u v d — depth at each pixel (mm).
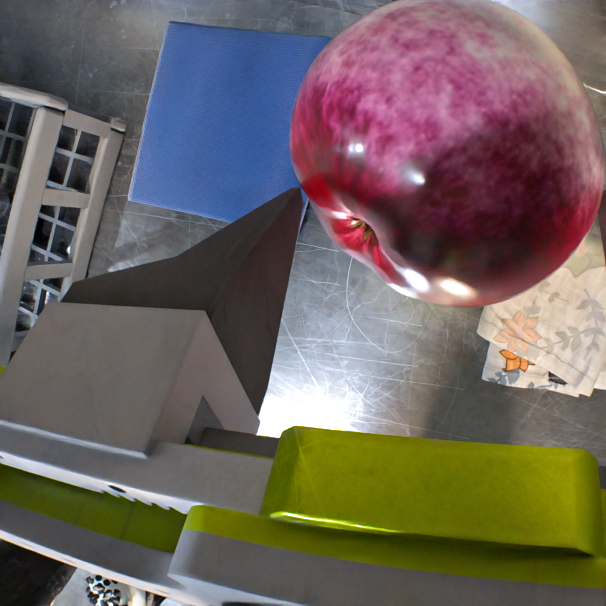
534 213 92
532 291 302
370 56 93
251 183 360
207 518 50
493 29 89
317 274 362
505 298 111
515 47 88
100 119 366
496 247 95
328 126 100
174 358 80
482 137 87
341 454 50
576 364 301
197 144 369
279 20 350
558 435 325
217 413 92
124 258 406
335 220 126
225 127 362
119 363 82
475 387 338
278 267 122
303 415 376
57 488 79
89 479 70
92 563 69
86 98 402
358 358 360
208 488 65
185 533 51
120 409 75
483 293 107
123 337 86
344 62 97
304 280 365
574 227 98
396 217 100
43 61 412
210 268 100
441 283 107
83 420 75
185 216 386
